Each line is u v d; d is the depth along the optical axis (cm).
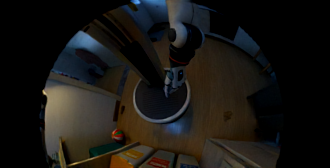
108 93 77.6
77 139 42.5
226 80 65.2
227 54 59.4
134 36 14.6
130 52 29.7
